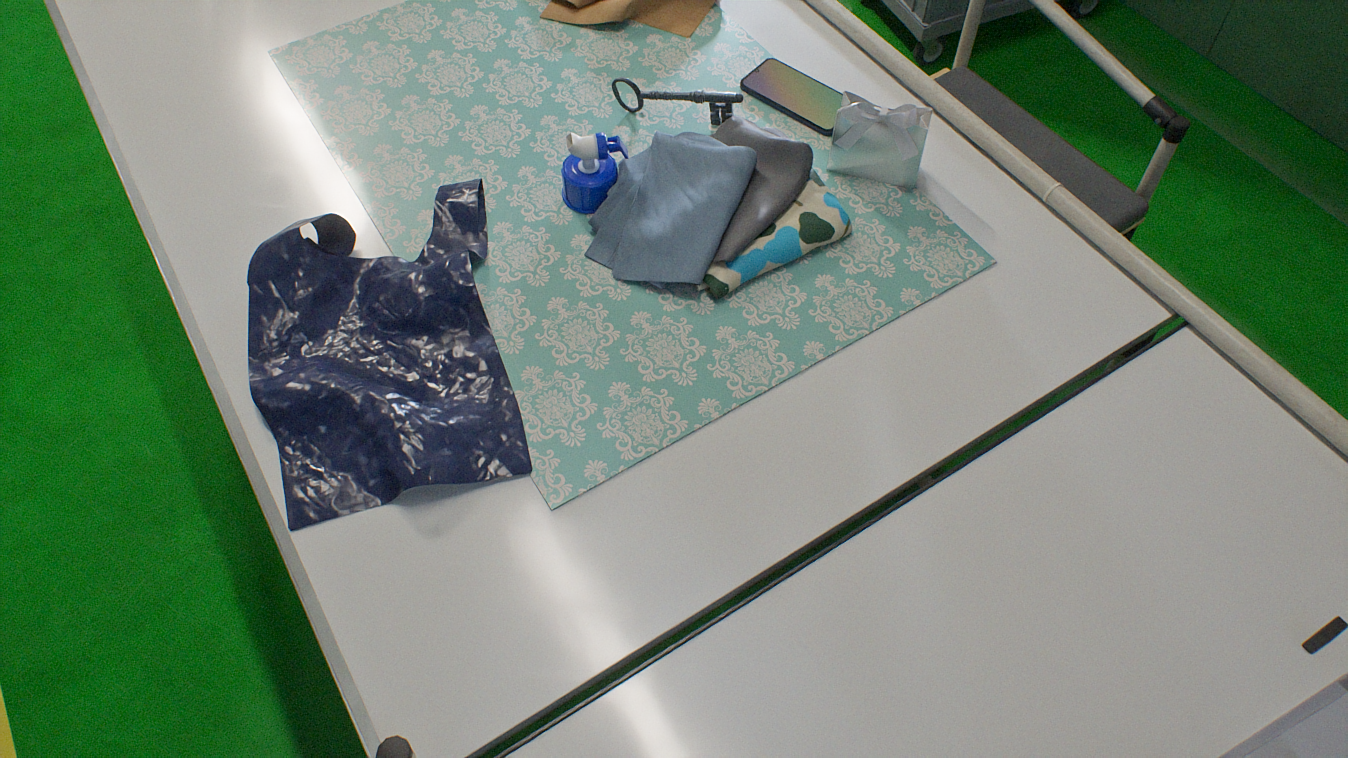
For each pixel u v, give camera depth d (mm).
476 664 956
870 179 1324
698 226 1222
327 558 1023
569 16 1535
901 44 2999
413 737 917
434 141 1383
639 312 1200
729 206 1232
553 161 1356
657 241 1222
